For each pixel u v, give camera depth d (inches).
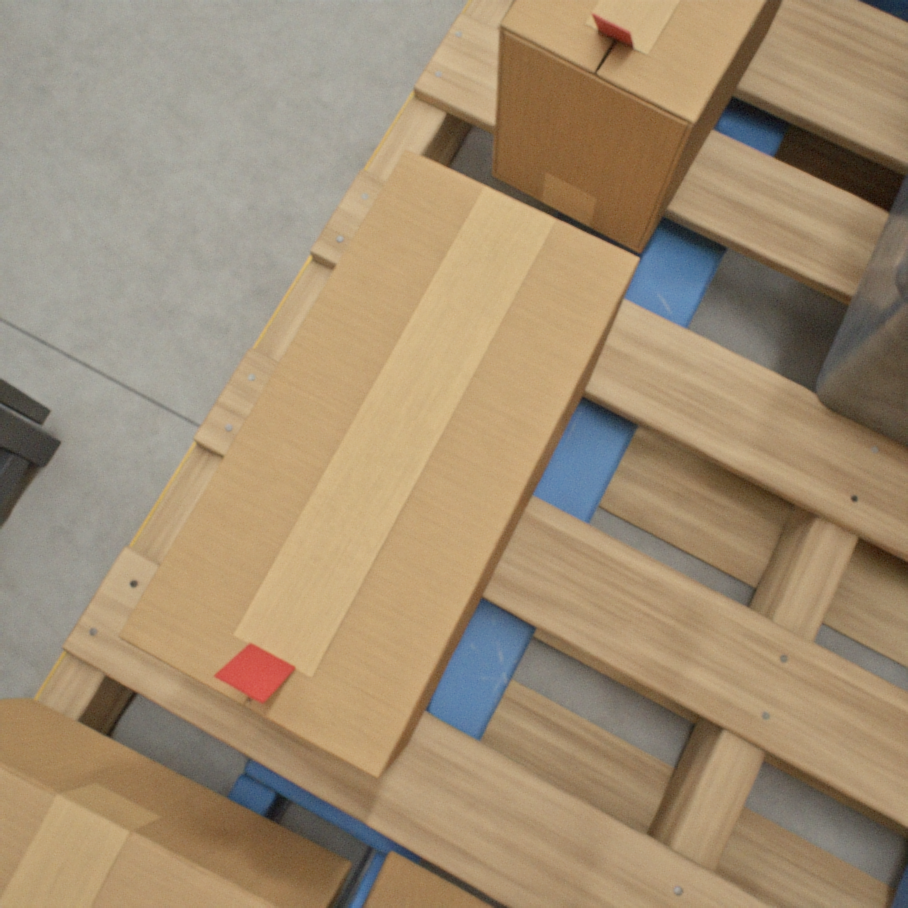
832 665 27.99
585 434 31.45
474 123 32.78
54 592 32.92
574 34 24.34
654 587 28.49
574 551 28.73
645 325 30.56
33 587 32.95
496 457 20.14
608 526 33.72
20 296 35.61
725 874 30.35
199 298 35.68
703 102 23.89
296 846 25.23
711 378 30.15
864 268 31.15
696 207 31.62
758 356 35.38
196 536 19.64
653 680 27.82
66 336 35.24
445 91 32.60
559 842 26.69
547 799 26.97
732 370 30.22
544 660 32.55
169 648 19.08
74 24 38.56
